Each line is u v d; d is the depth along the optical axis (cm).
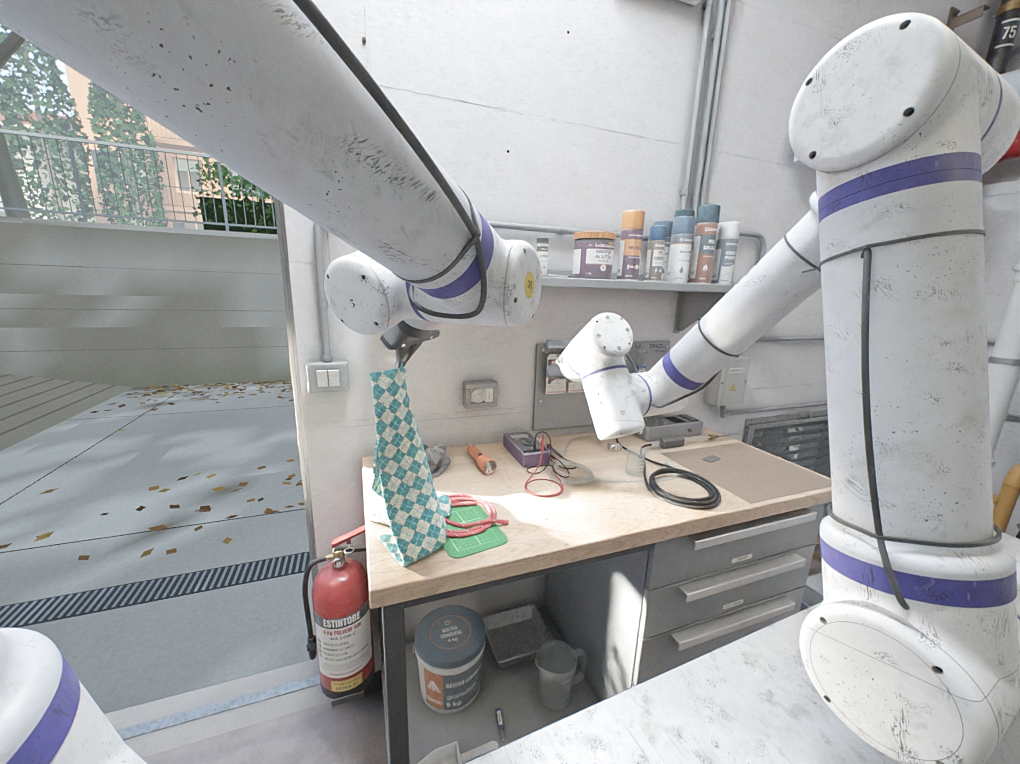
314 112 21.4
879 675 42.4
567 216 129.6
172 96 18.1
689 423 149.4
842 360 45.4
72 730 26.4
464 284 39.4
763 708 59.7
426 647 118.7
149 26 15.8
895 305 40.7
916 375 40.2
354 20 98.7
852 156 41.4
